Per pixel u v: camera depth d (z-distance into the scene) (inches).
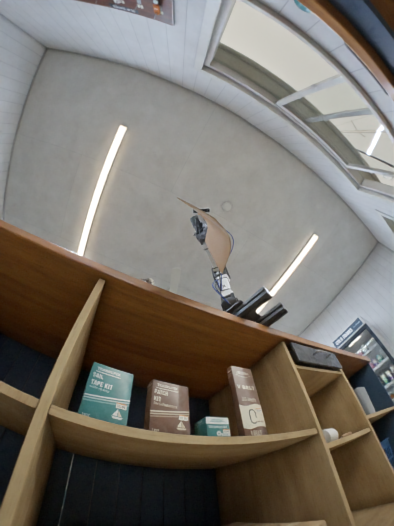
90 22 29.63
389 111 19.26
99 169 85.60
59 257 21.09
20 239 19.64
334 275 120.87
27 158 78.35
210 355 30.66
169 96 70.05
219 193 93.77
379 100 18.95
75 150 79.77
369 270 109.49
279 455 18.64
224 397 35.67
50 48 49.97
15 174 81.60
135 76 64.12
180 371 32.98
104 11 24.42
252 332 28.17
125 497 17.47
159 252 109.21
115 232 102.48
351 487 14.89
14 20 26.68
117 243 105.71
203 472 25.18
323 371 27.48
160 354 30.18
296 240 107.04
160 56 45.27
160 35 32.52
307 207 96.91
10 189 85.35
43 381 27.08
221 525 16.56
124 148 81.44
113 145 78.39
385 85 10.71
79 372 30.55
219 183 91.26
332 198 93.67
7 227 19.17
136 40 37.60
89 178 87.42
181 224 101.53
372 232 101.20
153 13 23.00
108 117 73.34
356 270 119.52
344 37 8.89
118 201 94.24
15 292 23.66
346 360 36.67
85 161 83.01
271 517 12.72
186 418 14.82
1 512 3.37
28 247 20.23
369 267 110.12
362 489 13.37
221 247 29.17
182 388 17.39
